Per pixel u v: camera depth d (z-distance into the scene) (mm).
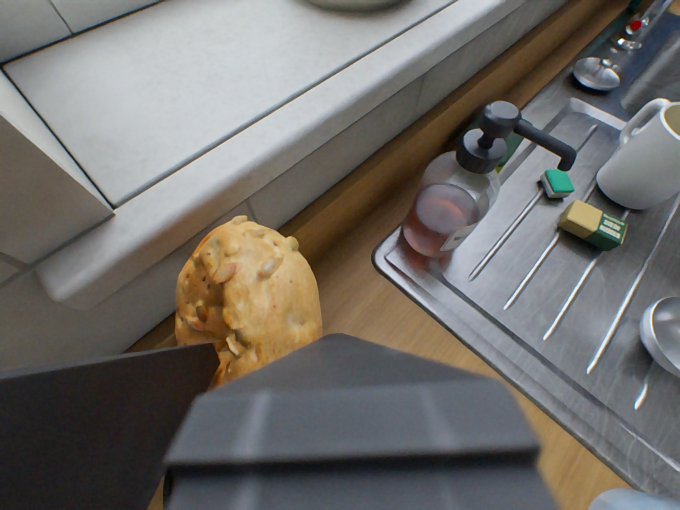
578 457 243
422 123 313
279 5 228
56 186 111
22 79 183
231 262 95
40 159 102
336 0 214
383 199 356
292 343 87
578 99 455
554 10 421
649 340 263
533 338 292
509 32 348
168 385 87
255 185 162
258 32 209
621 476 236
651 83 637
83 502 59
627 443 245
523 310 305
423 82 272
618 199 360
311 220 256
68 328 157
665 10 471
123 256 129
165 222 136
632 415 261
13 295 125
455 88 337
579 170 395
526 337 292
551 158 405
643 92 654
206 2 230
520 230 350
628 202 355
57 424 55
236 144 157
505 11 253
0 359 139
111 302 167
